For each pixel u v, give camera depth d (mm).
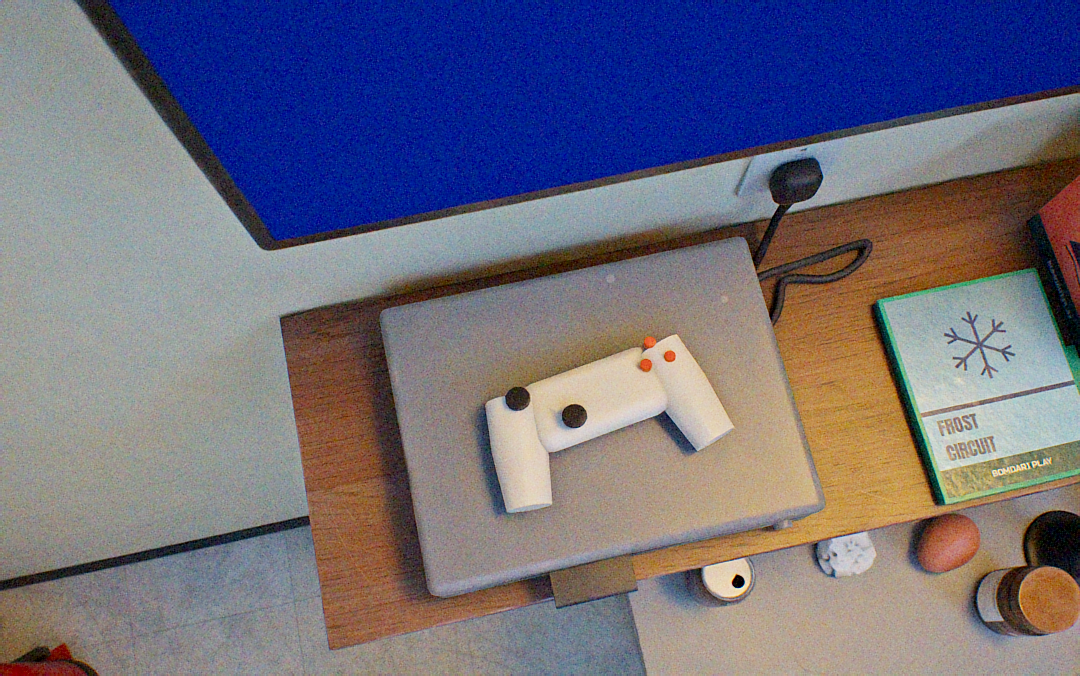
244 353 884
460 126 415
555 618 1858
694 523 698
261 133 387
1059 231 786
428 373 728
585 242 803
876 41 423
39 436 988
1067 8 429
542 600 744
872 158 767
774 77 434
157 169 555
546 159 461
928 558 1137
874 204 836
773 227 795
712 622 1155
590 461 710
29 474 1118
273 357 912
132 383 896
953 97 493
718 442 714
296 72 354
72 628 1847
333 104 378
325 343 799
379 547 754
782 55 417
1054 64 481
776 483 706
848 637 1151
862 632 1153
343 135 402
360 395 787
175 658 1834
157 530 1626
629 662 1837
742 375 728
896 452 777
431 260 769
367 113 390
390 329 738
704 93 434
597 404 685
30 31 422
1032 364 783
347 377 791
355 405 785
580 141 451
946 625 1156
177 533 1694
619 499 703
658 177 712
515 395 679
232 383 960
